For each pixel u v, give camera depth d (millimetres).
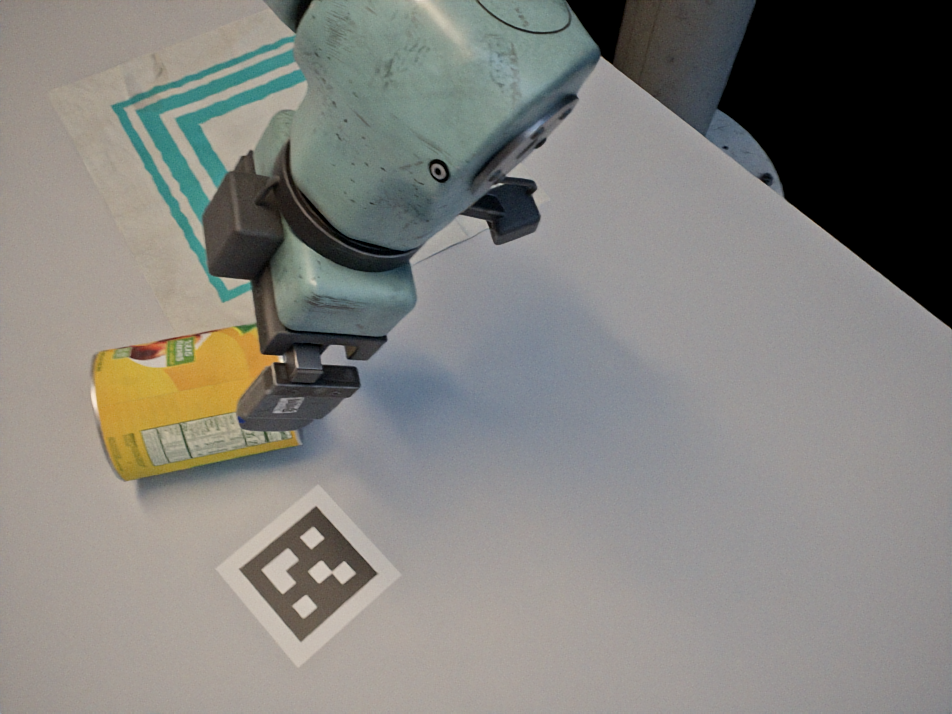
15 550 528
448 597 524
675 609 525
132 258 625
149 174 659
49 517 538
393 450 565
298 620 515
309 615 516
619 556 539
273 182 365
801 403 591
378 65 295
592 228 651
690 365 601
